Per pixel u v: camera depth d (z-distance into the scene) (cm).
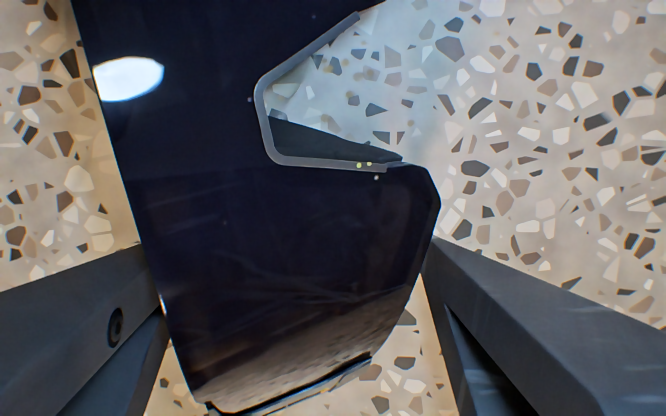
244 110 10.7
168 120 10.3
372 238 12.5
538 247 16.0
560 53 15.1
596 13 14.9
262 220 11.3
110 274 10.9
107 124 10.0
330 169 11.6
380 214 12.3
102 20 9.9
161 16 10.2
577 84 15.2
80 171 15.6
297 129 12.6
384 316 14.1
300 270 12.1
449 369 12.8
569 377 7.9
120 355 11.9
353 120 15.4
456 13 14.9
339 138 13.1
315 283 12.5
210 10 10.4
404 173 12.2
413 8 14.9
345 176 11.7
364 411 16.9
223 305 11.8
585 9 14.9
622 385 7.6
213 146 10.6
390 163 12.5
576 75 15.2
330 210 11.8
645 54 15.1
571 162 15.6
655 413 7.2
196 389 12.8
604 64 15.2
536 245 16.0
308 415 16.9
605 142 15.5
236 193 11.0
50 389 8.2
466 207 15.8
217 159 10.7
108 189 15.7
